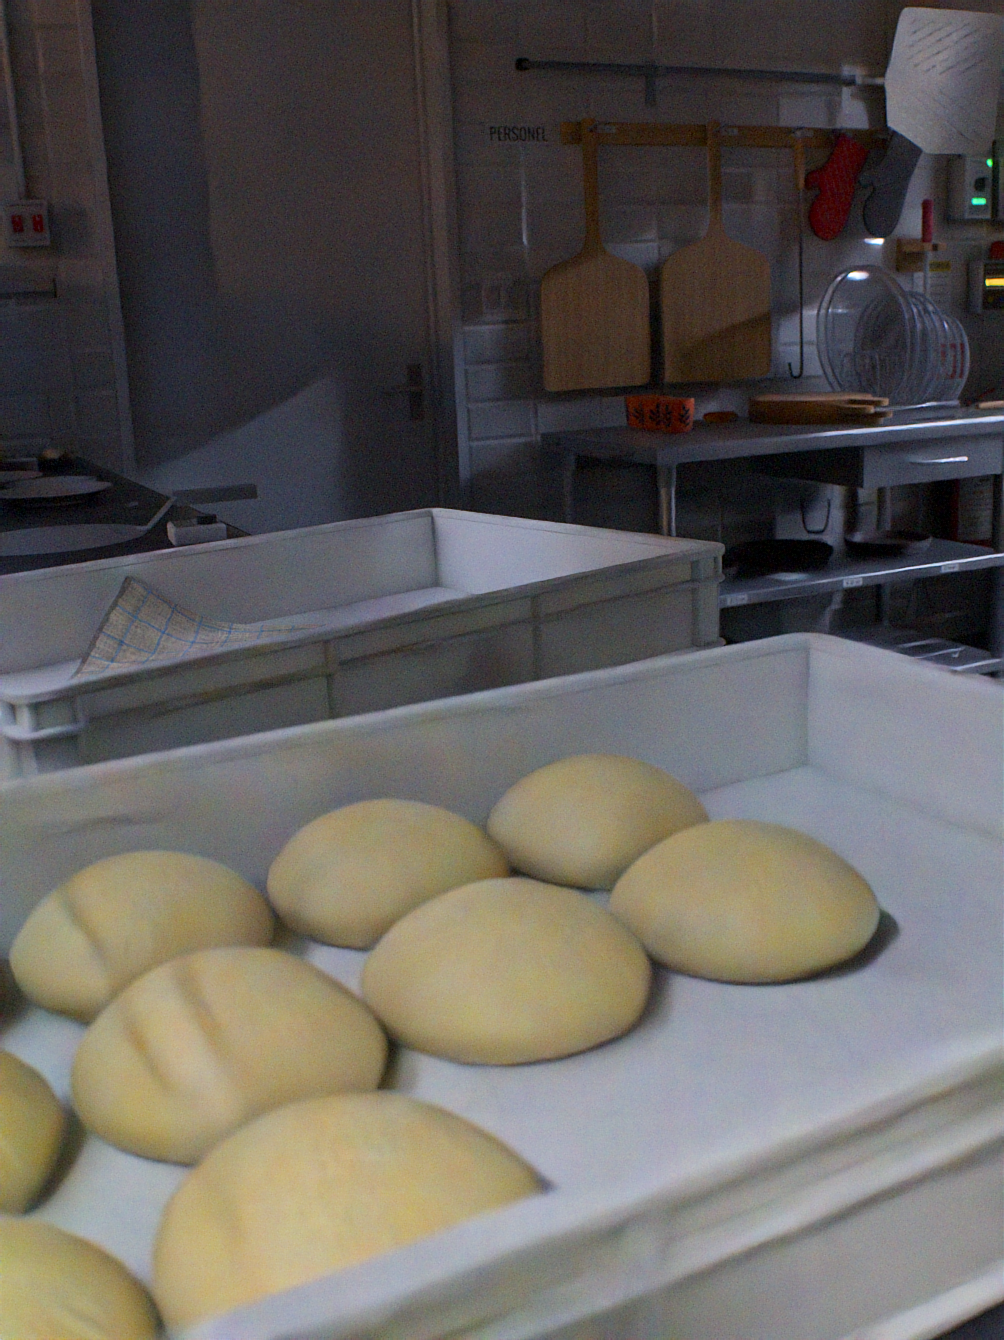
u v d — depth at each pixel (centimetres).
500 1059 50.9
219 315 345.0
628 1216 31.1
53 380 321.0
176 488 349.2
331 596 135.5
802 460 374.9
